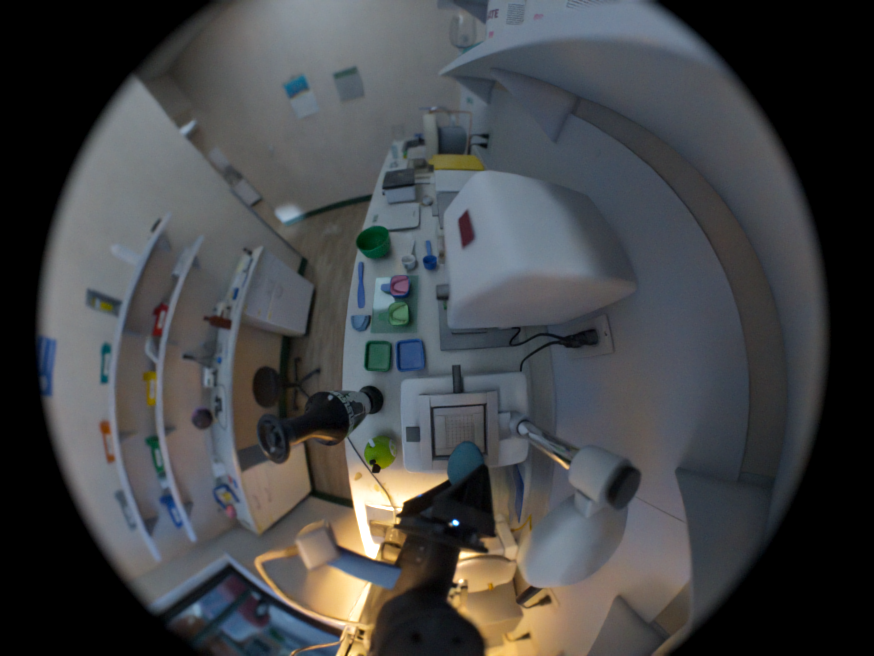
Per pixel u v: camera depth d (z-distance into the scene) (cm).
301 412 124.1
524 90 9.1
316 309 149.1
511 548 18.7
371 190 173.3
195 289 43.8
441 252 23.0
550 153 20.4
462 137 49.1
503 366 44.4
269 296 90.6
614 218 13.6
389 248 51.7
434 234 56.4
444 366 45.0
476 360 45.1
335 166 127.6
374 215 58.3
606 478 6.5
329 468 111.0
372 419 41.8
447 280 22.5
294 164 105.4
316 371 125.5
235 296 65.9
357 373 45.0
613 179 10.8
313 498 91.7
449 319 23.3
